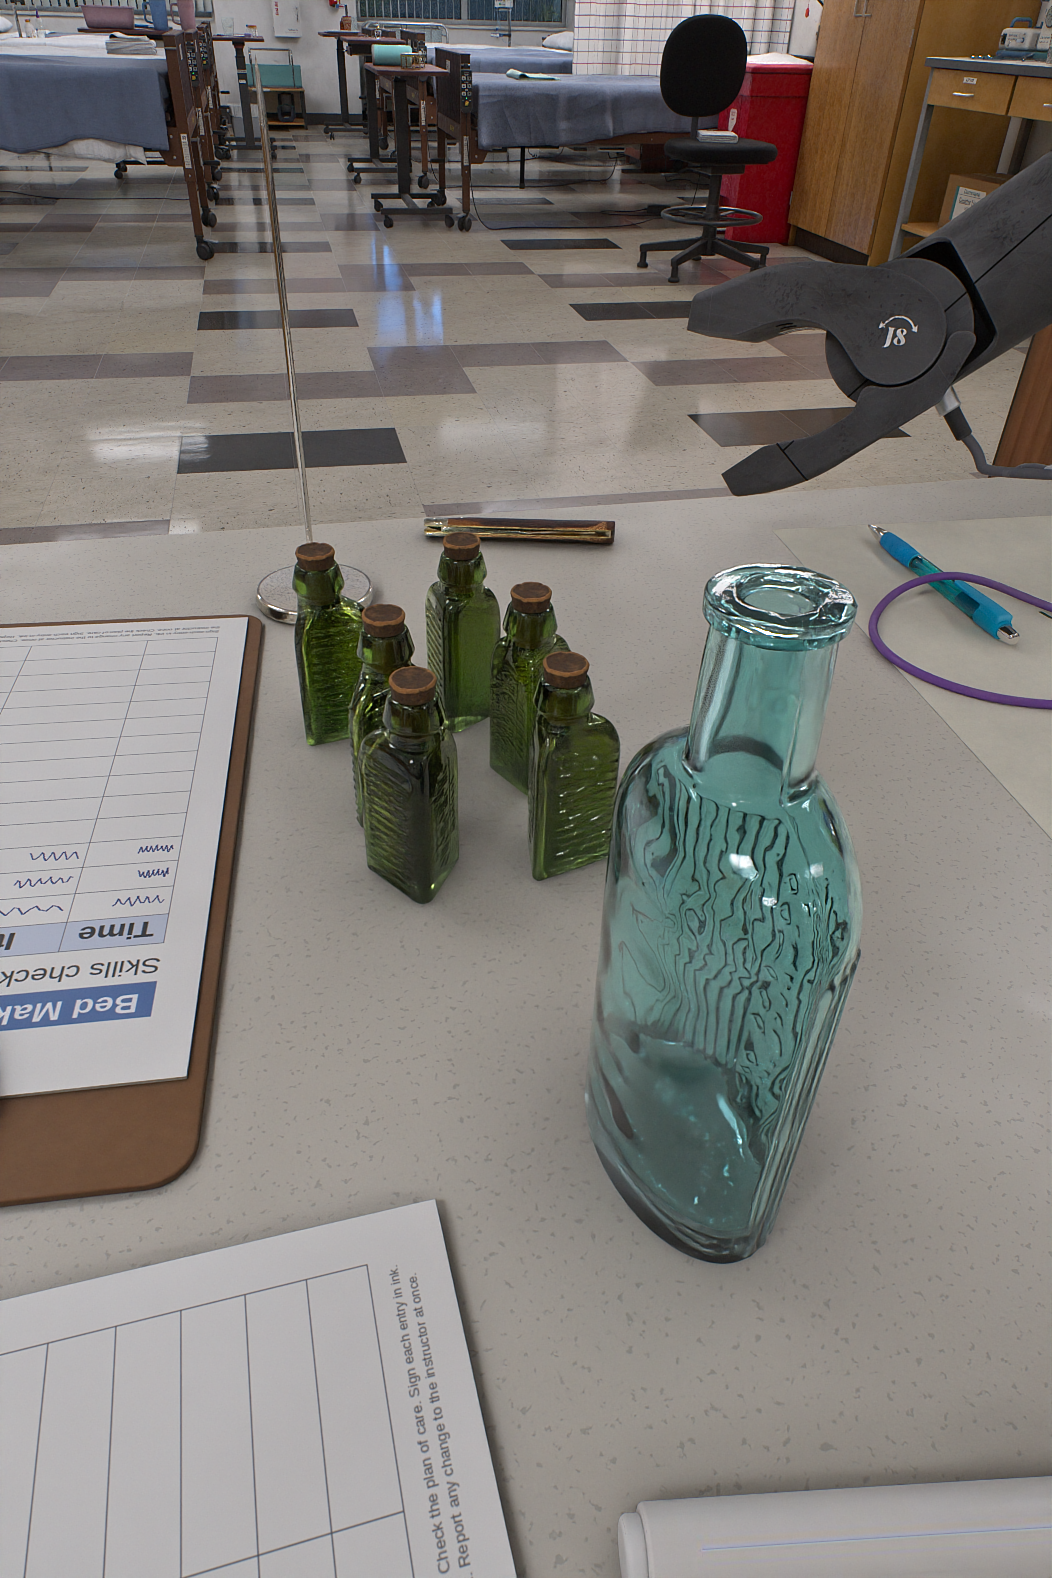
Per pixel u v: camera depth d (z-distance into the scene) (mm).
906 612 538
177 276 4618
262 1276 245
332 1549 203
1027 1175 276
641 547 597
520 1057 303
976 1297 250
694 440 3010
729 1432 225
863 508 653
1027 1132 287
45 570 554
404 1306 240
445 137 6211
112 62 4754
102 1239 256
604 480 2735
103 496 2562
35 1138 275
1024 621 533
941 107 4553
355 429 3017
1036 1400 232
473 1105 290
